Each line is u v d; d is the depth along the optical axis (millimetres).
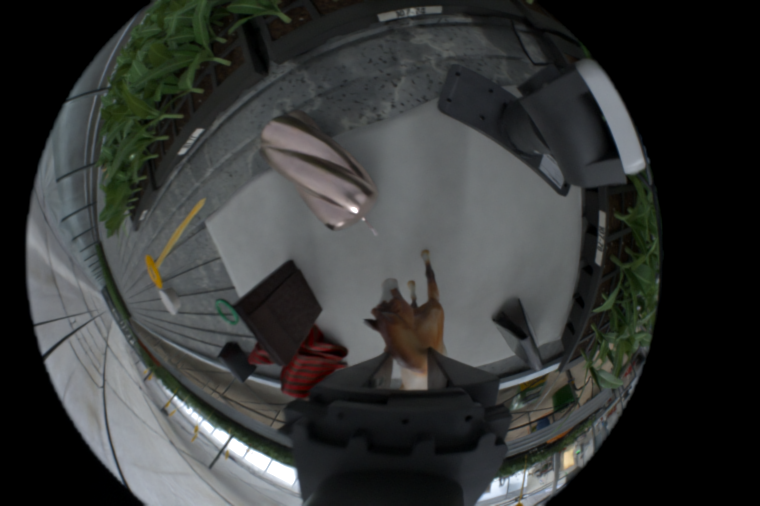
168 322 743
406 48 134
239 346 475
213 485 1494
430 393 55
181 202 341
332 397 63
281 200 259
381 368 92
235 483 2561
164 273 502
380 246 244
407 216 220
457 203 196
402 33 123
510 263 198
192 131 189
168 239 408
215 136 247
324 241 265
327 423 51
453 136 168
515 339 176
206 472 2034
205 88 160
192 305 495
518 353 203
